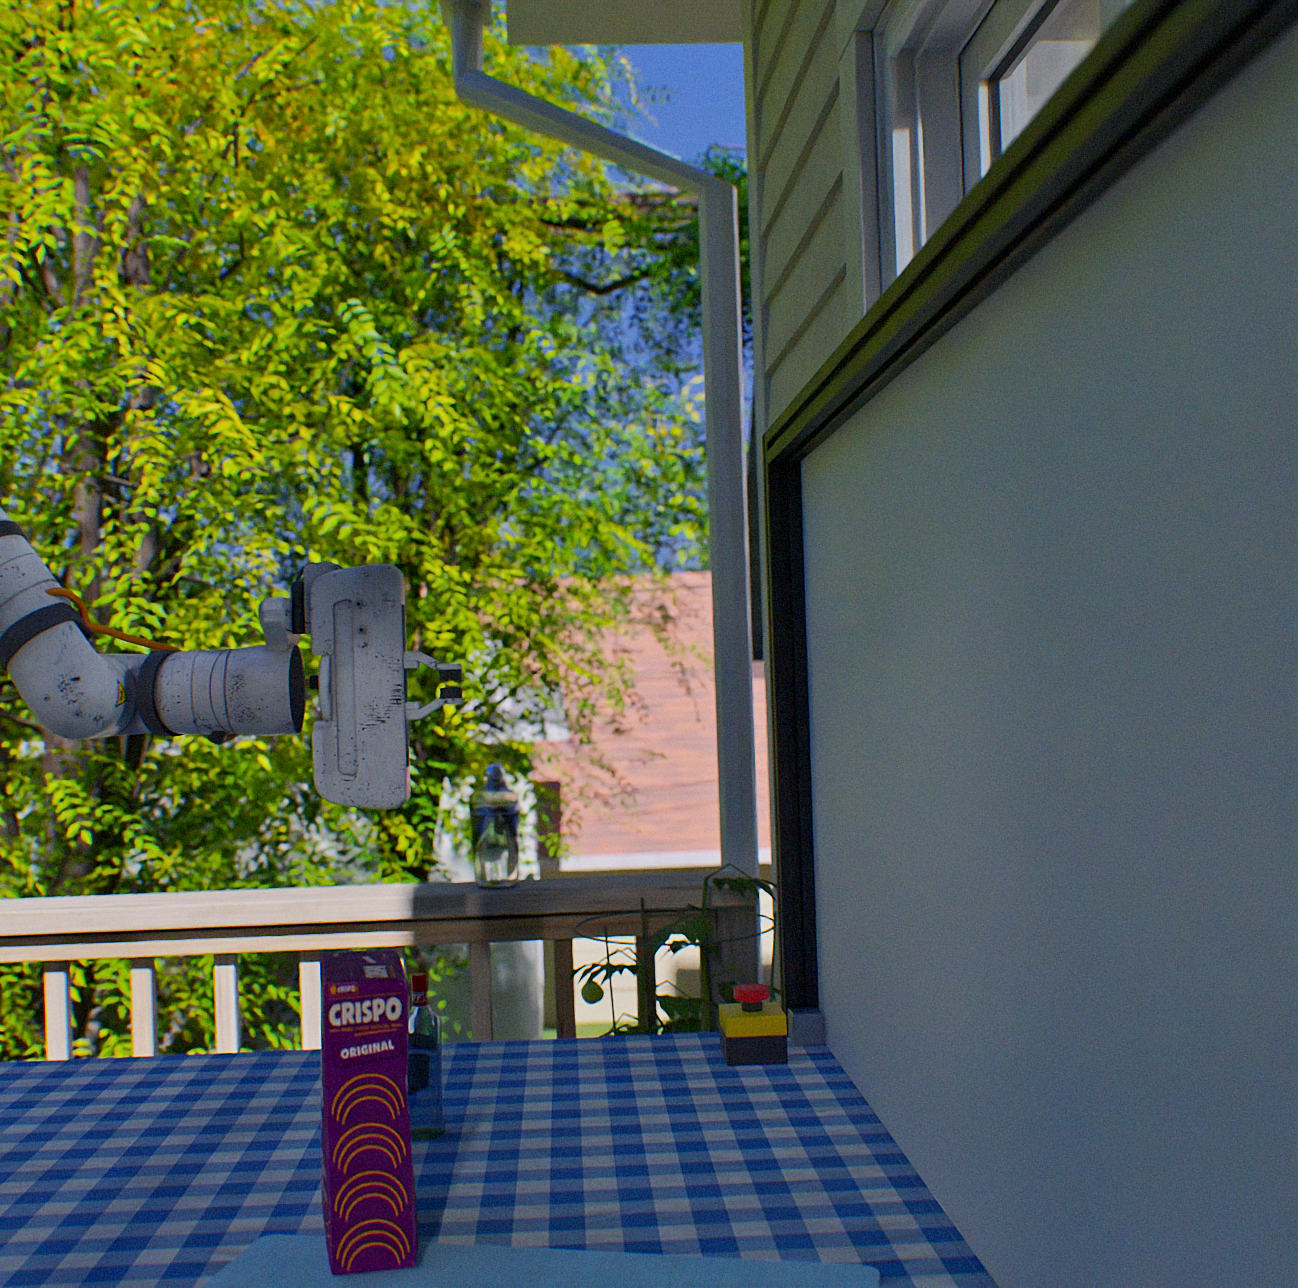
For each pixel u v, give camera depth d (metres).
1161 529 0.702
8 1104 1.546
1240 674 0.625
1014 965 0.957
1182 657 0.683
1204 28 0.560
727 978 2.373
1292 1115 0.592
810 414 1.423
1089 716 0.806
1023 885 0.932
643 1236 1.129
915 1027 1.239
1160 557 0.704
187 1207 1.224
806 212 2.035
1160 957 0.719
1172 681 0.695
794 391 2.181
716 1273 1.048
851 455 1.428
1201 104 0.637
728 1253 1.091
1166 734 0.704
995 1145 1.013
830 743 1.591
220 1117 1.475
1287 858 0.589
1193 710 0.673
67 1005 2.360
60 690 1.140
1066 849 0.850
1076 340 0.807
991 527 0.976
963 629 1.052
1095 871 0.804
